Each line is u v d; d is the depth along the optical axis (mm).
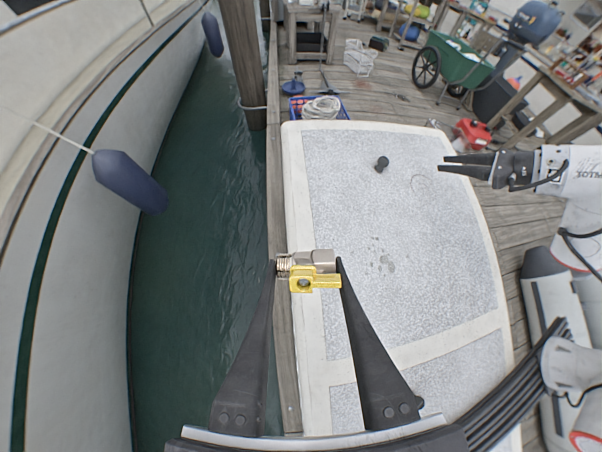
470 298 345
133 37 816
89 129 560
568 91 553
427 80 1742
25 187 317
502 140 1439
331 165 465
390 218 417
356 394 285
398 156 484
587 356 162
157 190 895
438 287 359
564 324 270
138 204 820
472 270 370
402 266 378
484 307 335
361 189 442
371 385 61
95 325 663
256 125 1801
